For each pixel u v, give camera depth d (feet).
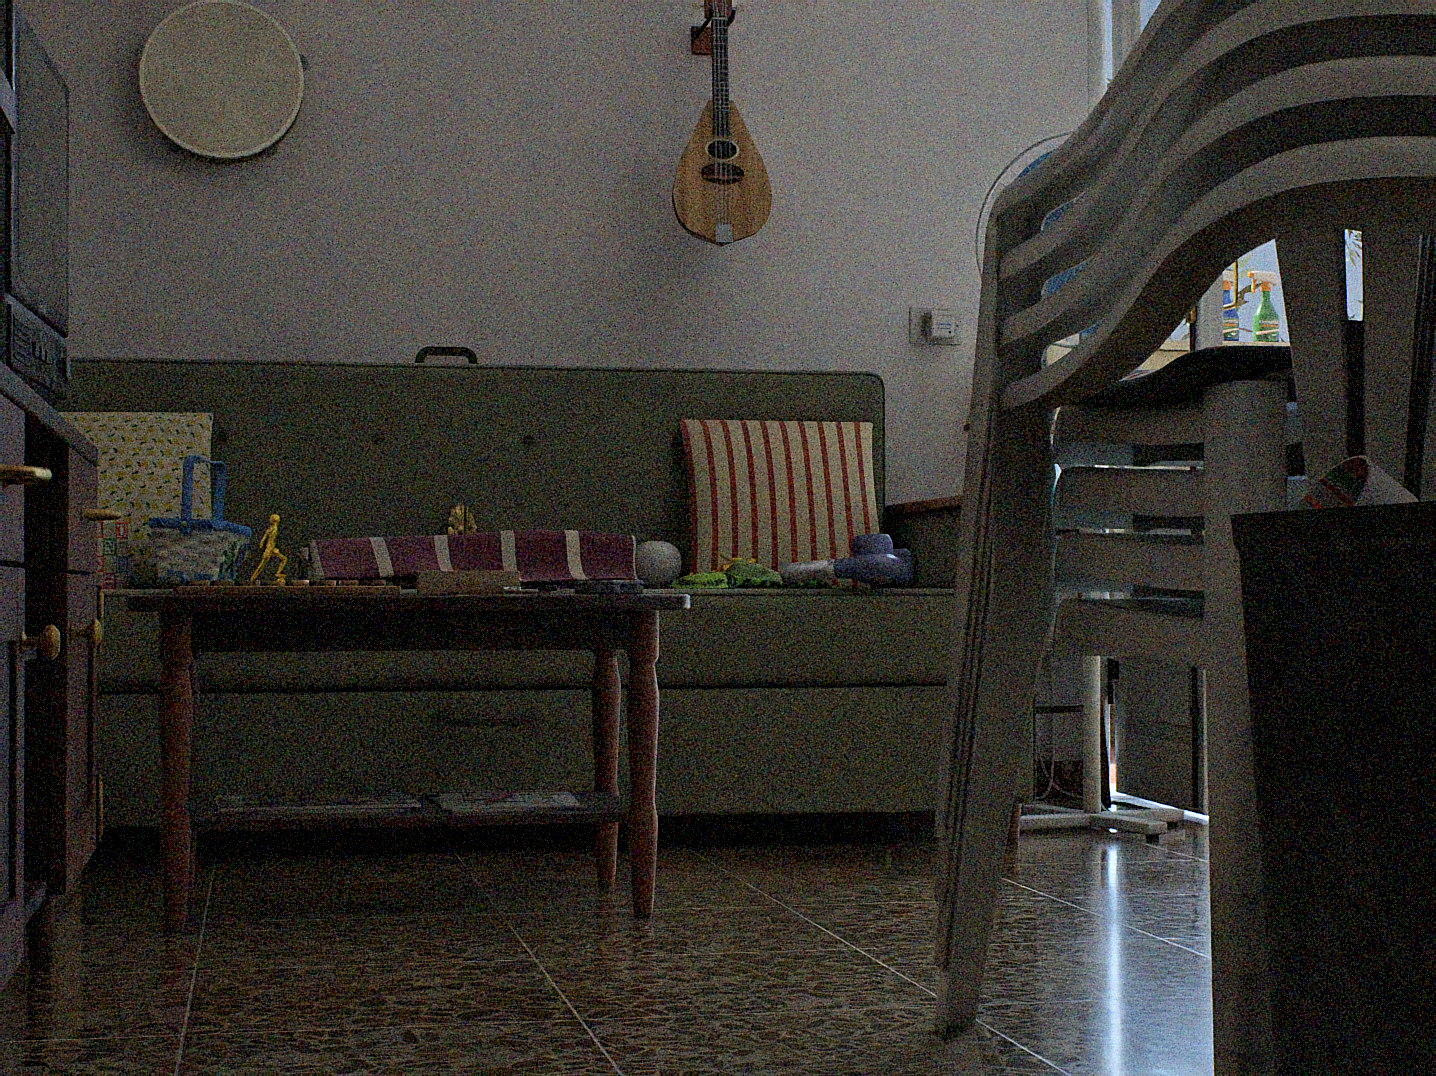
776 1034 7.457
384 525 14.614
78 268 15.005
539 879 11.547
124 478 13.763
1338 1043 5.381
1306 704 5.461
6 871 6.042
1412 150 5.932
